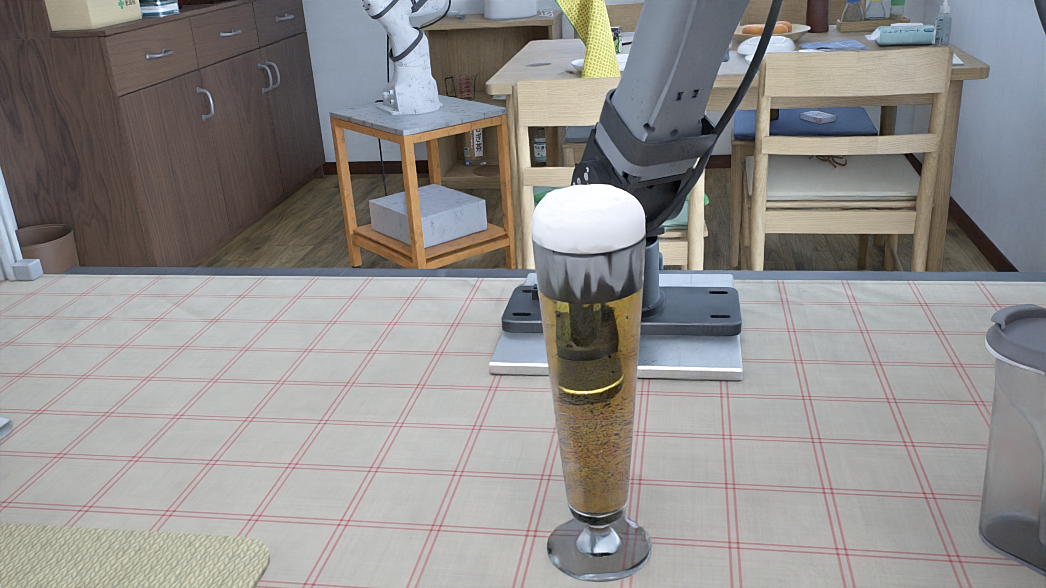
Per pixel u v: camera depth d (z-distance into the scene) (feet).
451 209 9.514
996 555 1.562
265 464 1.959
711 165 13.380
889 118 9.511
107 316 2.773
